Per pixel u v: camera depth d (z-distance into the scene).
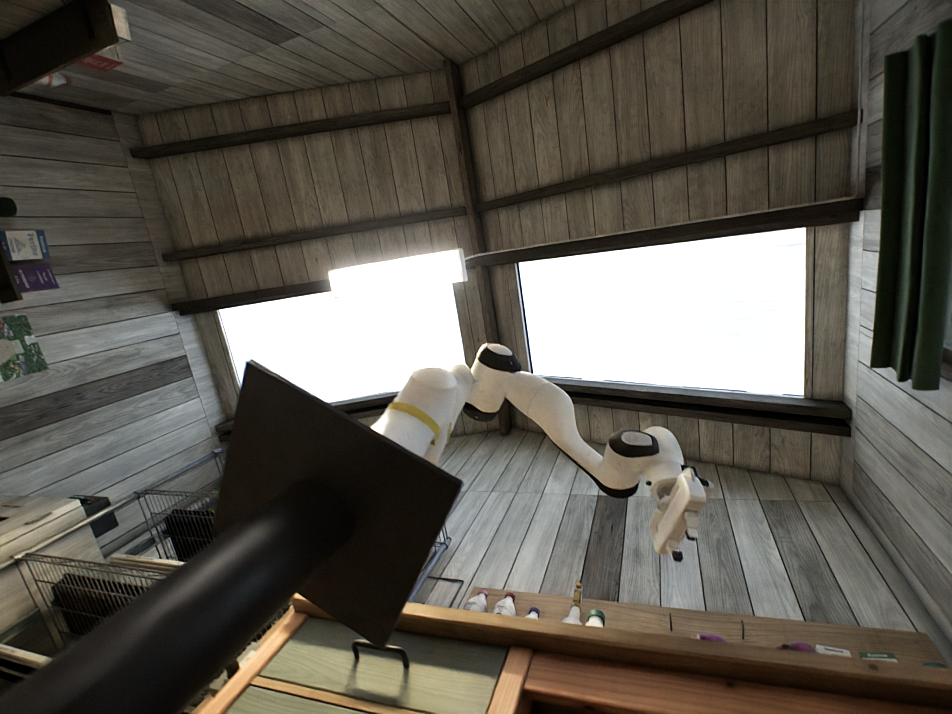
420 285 1.975
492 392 1.228
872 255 1.642
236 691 0.799
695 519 0.925
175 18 1.859
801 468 2.190
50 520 1.760
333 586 0.713
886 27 1.437
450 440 3.324
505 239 2.952
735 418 2.233
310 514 0.605
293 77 2.592
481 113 2.803
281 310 3.124
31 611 1.646
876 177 1.574
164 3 1.752
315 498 0.628
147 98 2.547
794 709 0.636
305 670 0.827
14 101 2.216
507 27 2.406
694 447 2.512
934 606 1.377
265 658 0.861
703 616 1.507
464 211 2.937
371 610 0.701
